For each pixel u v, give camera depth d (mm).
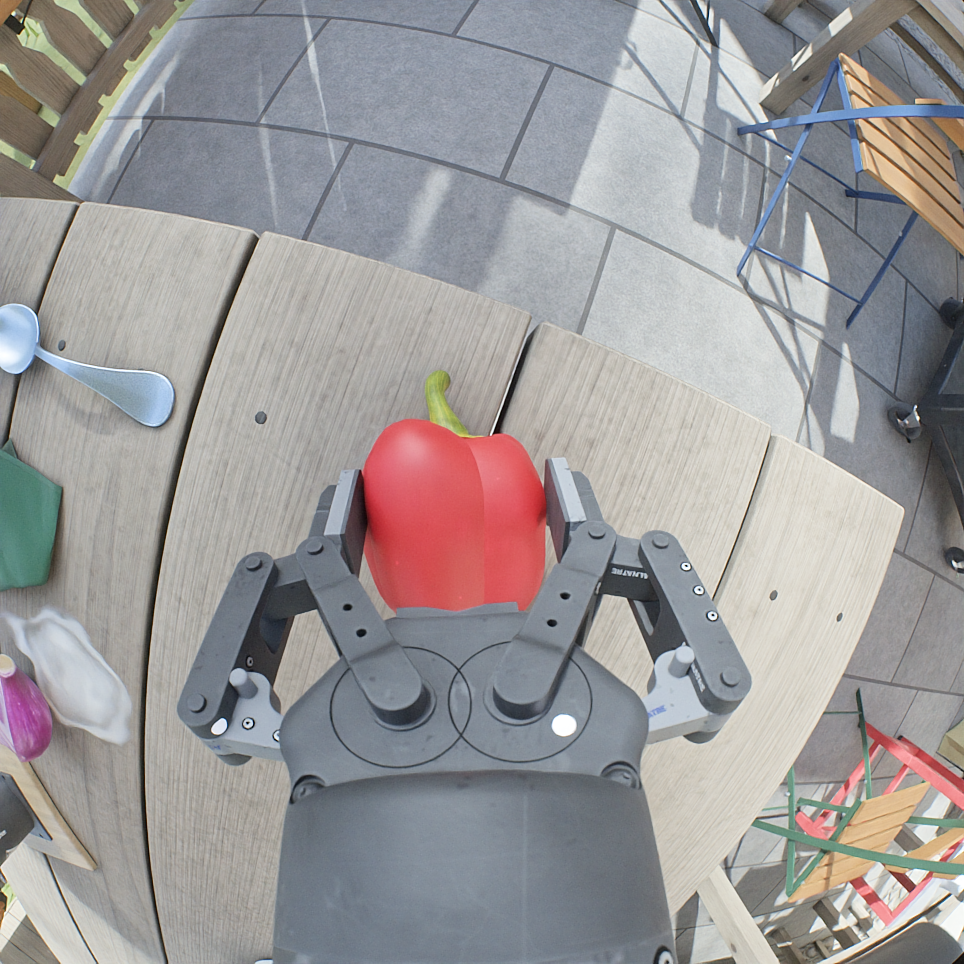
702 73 913
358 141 903
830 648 259
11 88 608
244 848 252
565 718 97
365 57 875
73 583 229
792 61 730
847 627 258
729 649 106
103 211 208
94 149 846
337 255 221
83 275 212
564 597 120
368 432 230
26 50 372
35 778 237
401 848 55
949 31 229
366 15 856
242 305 221
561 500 157
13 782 227
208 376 223
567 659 110
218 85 857
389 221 928
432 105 901
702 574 247
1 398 215
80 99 626
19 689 196
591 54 899
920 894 478
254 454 228
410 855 54
